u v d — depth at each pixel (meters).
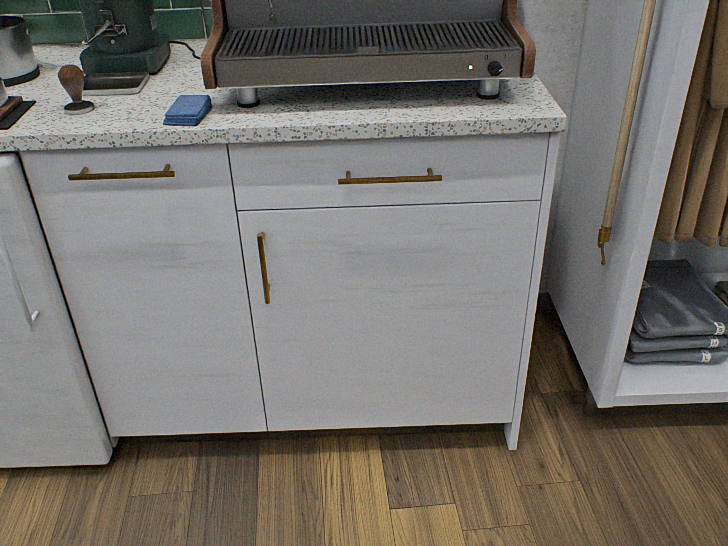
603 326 1.746
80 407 1.658
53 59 1.703
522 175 1.389
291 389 1.693
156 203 1.407
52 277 1.481
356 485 1.748
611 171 1.655
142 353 1.622
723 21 1.307
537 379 2.049
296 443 1.869
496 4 1.450
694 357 1.851
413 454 1.826
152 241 1.456
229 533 1.642
